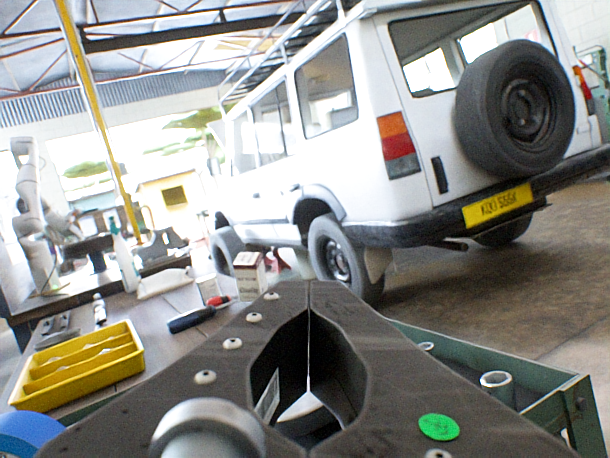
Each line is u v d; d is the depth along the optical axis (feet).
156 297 4.581
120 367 2.483
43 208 7.841
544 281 9.855
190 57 31.886
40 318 5.464
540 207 10.039
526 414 1.196
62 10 10.215
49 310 5.414
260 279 3.219
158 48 29.367
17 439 1.308
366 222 9.117
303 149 10.945
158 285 5.020
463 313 9.415
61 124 31.199
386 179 8.296
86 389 2.419
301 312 0.407
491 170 8.551
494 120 7.970
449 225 8.320
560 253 11.291
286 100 16.533
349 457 0.241
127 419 0.268
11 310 5.323
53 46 25.844
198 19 25.856
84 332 3.941
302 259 15.823
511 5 10.816
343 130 9.212
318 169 10.377
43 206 7.827
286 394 0.405
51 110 31.247
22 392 2.536
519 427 0.262
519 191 8.850
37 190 6.732
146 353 2.852
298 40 11.615
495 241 13.192
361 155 8.748
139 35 18.660
